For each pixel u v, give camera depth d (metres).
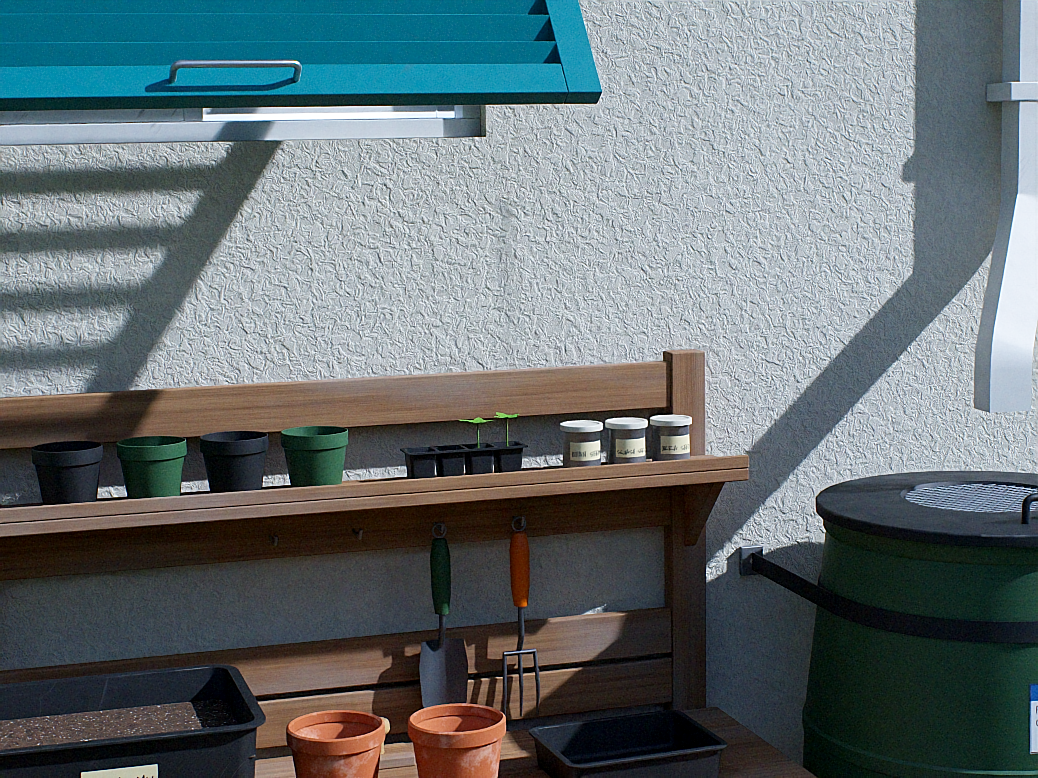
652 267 2.941
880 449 3.110
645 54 2.893
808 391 3.054
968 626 2.580
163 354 2.720
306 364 2.788
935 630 2.599
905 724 2.630
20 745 2.495
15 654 2.708
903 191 3.062
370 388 2.778
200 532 2.726
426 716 2.622
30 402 2.626
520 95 2.432
